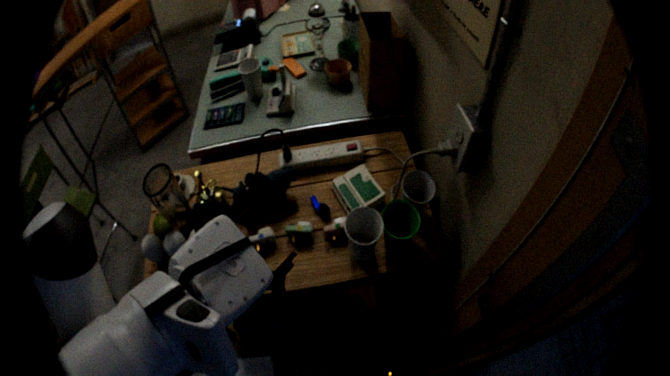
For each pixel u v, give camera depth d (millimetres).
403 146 849
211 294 276
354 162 815
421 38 728
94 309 192
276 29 1224
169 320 207
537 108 350
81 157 1950
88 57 2505
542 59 313
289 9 1343
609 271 217
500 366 1096
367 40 754
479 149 525
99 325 165
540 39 305
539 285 261
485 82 481
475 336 428
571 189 281
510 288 441
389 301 943
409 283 795
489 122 494
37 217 154
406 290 843
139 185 1742
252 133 867
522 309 294
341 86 960
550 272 241
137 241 1509
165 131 1976
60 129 2263
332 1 1377
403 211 644
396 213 652
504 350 478
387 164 815
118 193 1710
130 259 1441
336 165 811
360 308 1130
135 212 1623
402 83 954
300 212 742
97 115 2268
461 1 479
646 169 108
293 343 1236
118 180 1775
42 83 957
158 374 189
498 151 479
